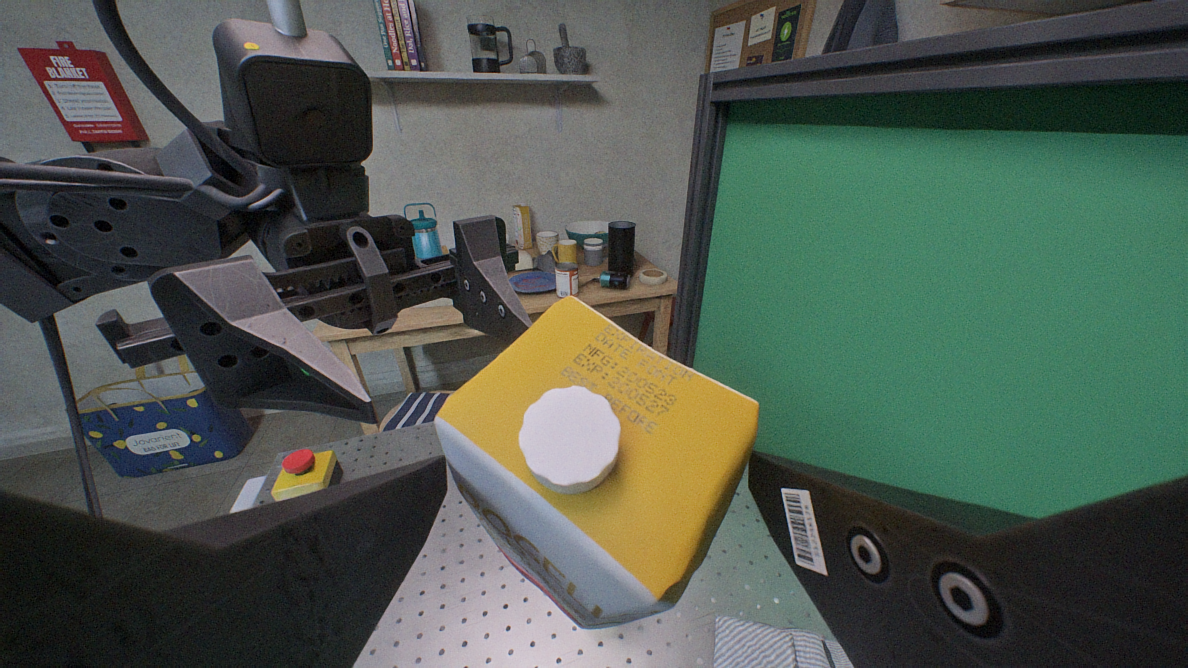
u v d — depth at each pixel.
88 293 0.200
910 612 0.057
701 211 0.710
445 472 0.103
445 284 0.224
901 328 0.431
